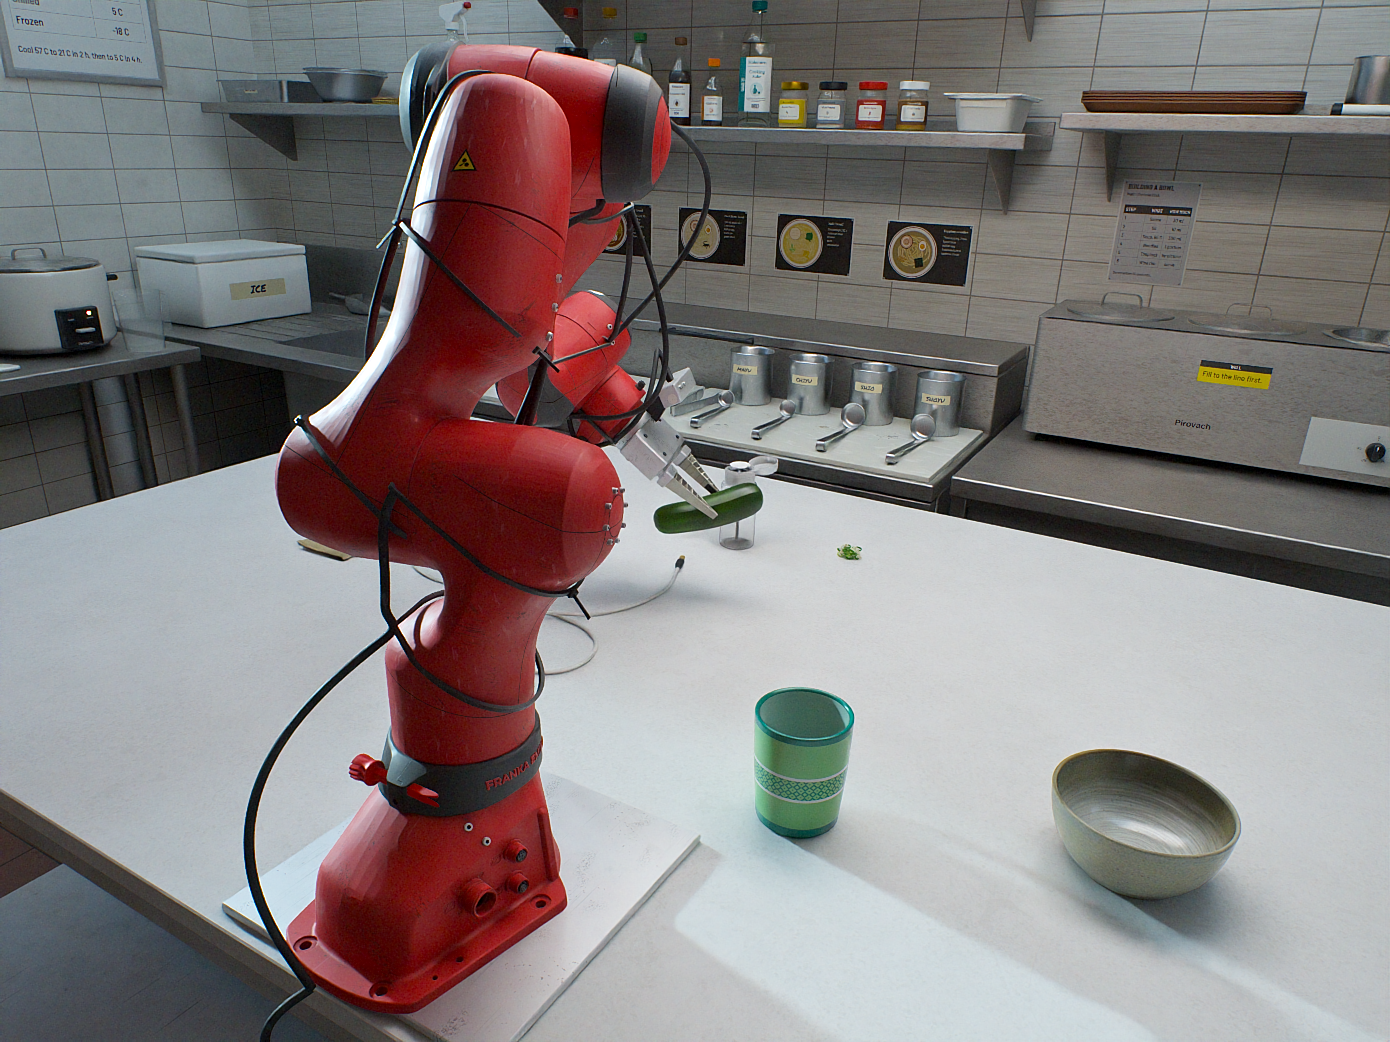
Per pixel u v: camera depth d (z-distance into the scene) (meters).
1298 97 1.715
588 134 0.751
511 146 0.664
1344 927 0.799
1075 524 1.752
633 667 1.161
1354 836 0.908
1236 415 1.847
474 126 0.663
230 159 3.282
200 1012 1.411
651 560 1.462
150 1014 1.405
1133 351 1.900
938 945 0.768
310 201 3.359
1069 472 1.862
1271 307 2.066
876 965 0.747
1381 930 0.797
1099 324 1.915
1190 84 2.015
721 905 0.801
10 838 2.084
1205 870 0.780
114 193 2.979
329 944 0.721
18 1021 1.387
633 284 2.824
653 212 2.720
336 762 0.968
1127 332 1.895
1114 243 2.173
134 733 1.004
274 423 3.650
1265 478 1.863
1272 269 2.044
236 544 1.471
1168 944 0.776
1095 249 2.198
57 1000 1.423
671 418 2.143
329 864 0.726
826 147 2.426
